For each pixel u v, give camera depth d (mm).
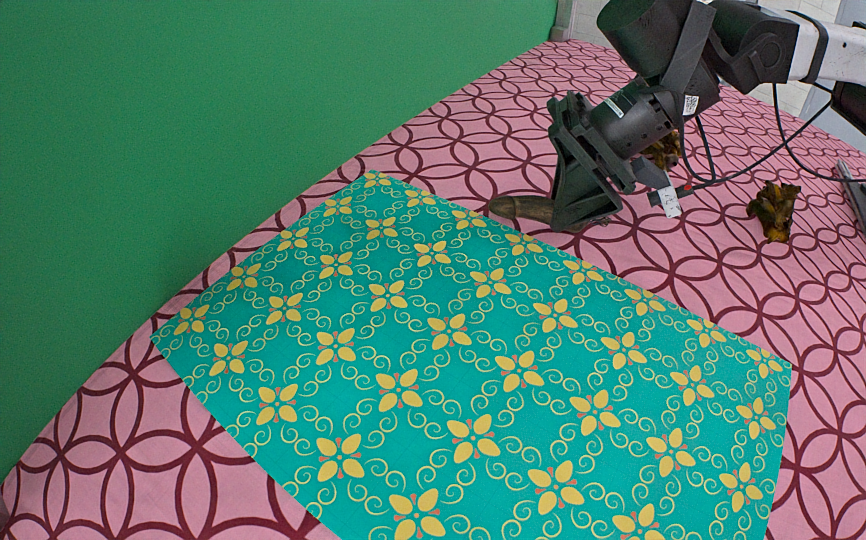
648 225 440
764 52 239
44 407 231
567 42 966
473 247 401
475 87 694
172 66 255
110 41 197
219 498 228
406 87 550
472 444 267
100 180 238
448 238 409
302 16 344
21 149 168
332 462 253
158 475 230
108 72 208
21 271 194
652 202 384
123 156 250
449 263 385
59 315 235
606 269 389
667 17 238
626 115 312
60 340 240
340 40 404
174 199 310
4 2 105
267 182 405
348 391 291
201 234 352
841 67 253
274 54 339
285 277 366
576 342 327
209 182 338
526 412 285
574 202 378
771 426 269
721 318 349
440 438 270
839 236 457
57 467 213
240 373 295
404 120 582
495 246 403
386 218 428
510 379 303
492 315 344
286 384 291
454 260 388
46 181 195
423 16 507
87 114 207
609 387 299
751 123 703
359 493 240
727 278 386
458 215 434
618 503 238
